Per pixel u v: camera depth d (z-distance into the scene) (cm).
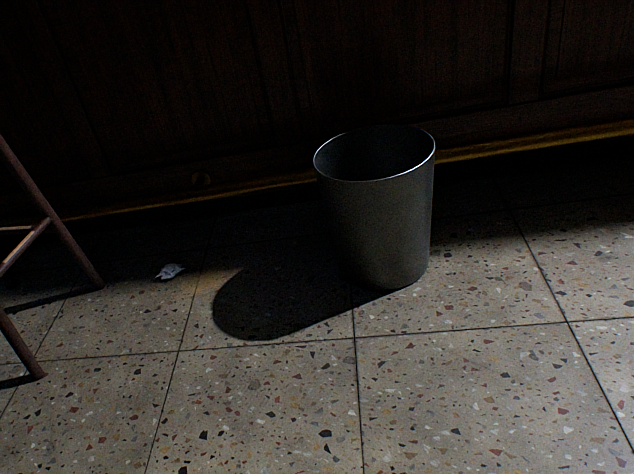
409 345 105.9
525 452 83.3
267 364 111.7
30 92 146.6
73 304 147.8
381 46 126.2
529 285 110.2
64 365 128.3
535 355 96.6
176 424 105.4
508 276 113.7
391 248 111.2
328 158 120.0
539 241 119.7
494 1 117.0
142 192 161.0
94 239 174.3
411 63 127.6
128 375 119.9
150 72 138.2
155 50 134.4
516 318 104.4
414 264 115.9
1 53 140.7
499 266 116.8
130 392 115.6
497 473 81.8
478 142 120.5
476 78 127.7
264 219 157.1
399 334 108.9
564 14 116.6
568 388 89.9
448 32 122.2
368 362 105.2
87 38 134.9
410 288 118.6
